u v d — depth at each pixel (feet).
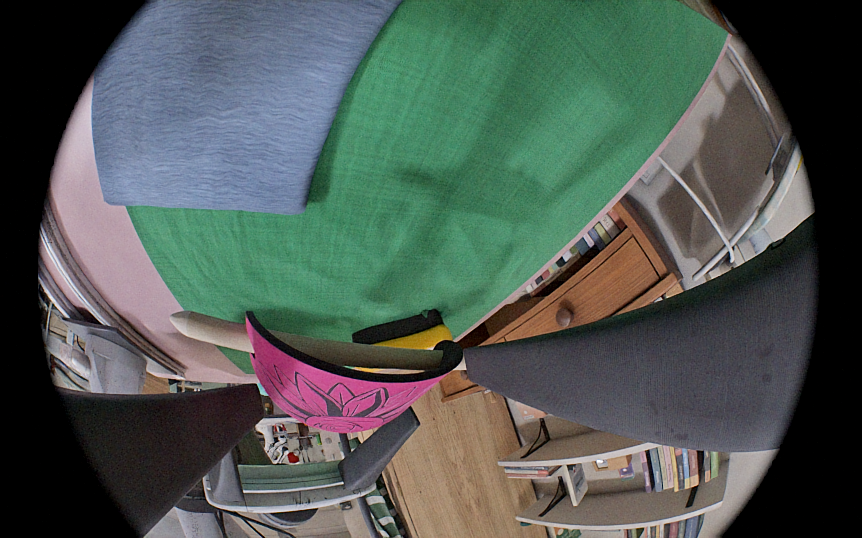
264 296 0.584
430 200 0.488
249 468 0.326
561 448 2.009
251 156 0.255
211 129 0.188
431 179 0.441
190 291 0.451
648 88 0.288
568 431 2.299
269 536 4.888
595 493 1.663
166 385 3.619
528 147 0.424
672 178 1.336
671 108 0.329
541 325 1.643
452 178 0.451
